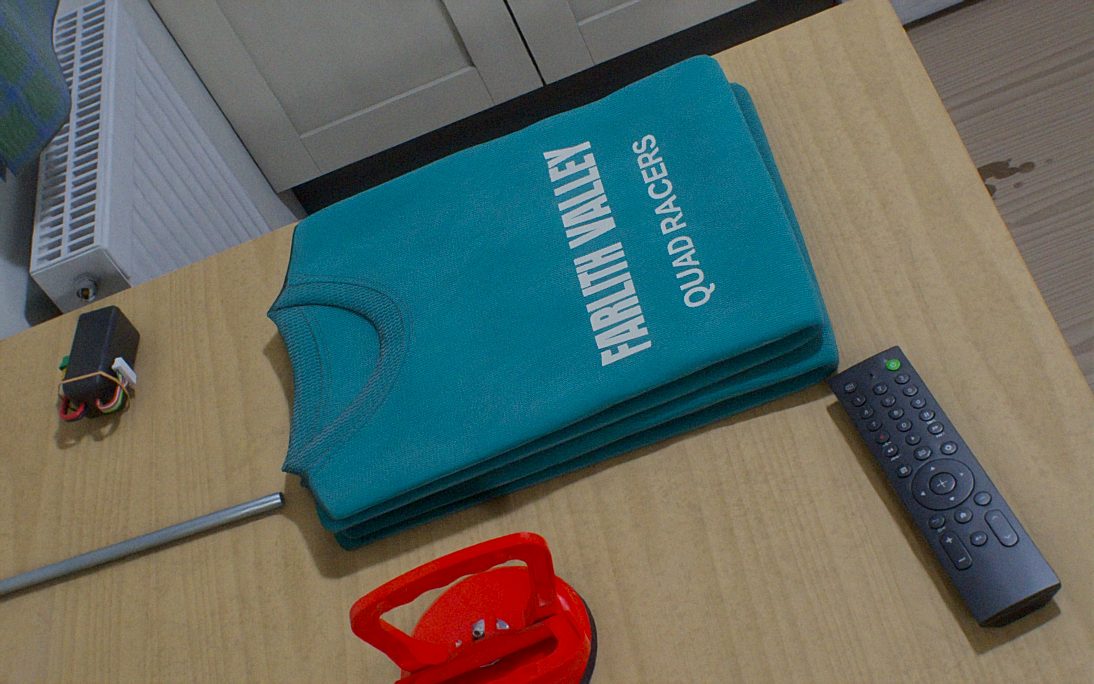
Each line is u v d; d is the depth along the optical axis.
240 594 1.077
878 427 0.961
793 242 1.045
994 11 2.298
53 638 1.111
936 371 0.994
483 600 0.980
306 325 1.170
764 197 1.075
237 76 2.209
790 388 1.018
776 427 1.010
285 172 2.329
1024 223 2.046
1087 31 2.212
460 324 1.106
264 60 2.207
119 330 1.241
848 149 1.135
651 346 1.031
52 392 1.271
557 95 2.395
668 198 1.117
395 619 1.020
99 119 1.542
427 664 0.953
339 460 1.073
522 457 1.033
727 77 1.225
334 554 1.070
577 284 1.093
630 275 1.081
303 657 1.027
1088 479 0.913
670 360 1.015
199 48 2.170
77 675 1.083
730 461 1.006
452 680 0.952
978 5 2.317
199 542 1.119
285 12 2.162
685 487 1.006
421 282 1.144
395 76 2.256
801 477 0.981
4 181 1.404
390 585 0.917
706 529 0.981
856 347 1.026
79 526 1.169
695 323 1.032
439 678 0.945
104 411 1.206
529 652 0.946
